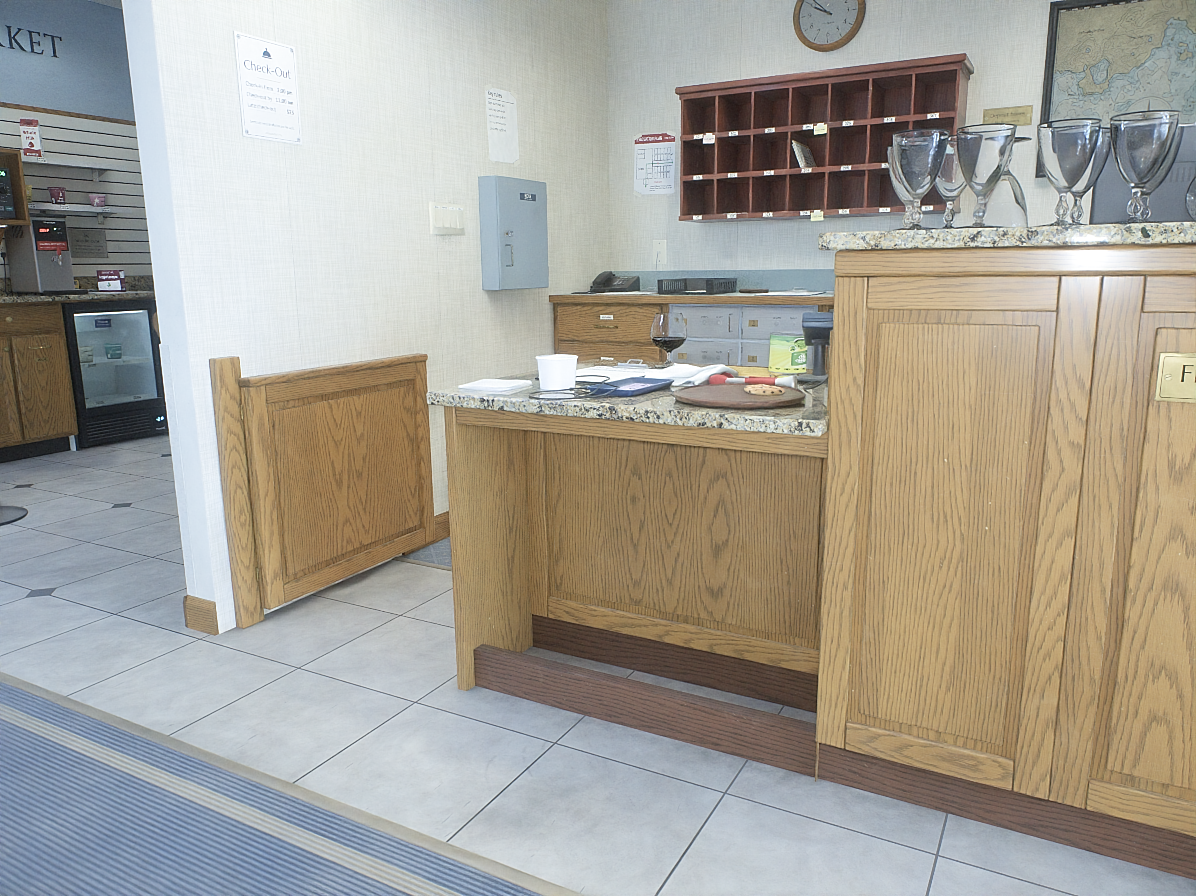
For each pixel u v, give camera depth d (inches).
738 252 160.75
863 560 64.16
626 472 85.30
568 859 60.98
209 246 94.15
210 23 91.95
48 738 77.68
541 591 92.86
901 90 142.16
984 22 135.09
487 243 135.50
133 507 153.76
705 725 74.34
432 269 126.72
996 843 62.08
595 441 86.36
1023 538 58.56
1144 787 57.76
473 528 83.87
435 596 110.21
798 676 80.58
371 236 115.34
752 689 83.14
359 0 109.91
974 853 61.06
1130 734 57.30
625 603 88.17
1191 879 58.23
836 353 61.87
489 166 136.53
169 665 91.84
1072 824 61.25
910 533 61.83
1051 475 56.60
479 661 85.53
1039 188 135.60
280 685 87.10
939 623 62.00
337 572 110.81
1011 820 63.26
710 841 62.69
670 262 167.61
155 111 88.71
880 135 143.35
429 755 74.23
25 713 82.19
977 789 64.05
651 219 167.88
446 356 131.27
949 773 63.48
